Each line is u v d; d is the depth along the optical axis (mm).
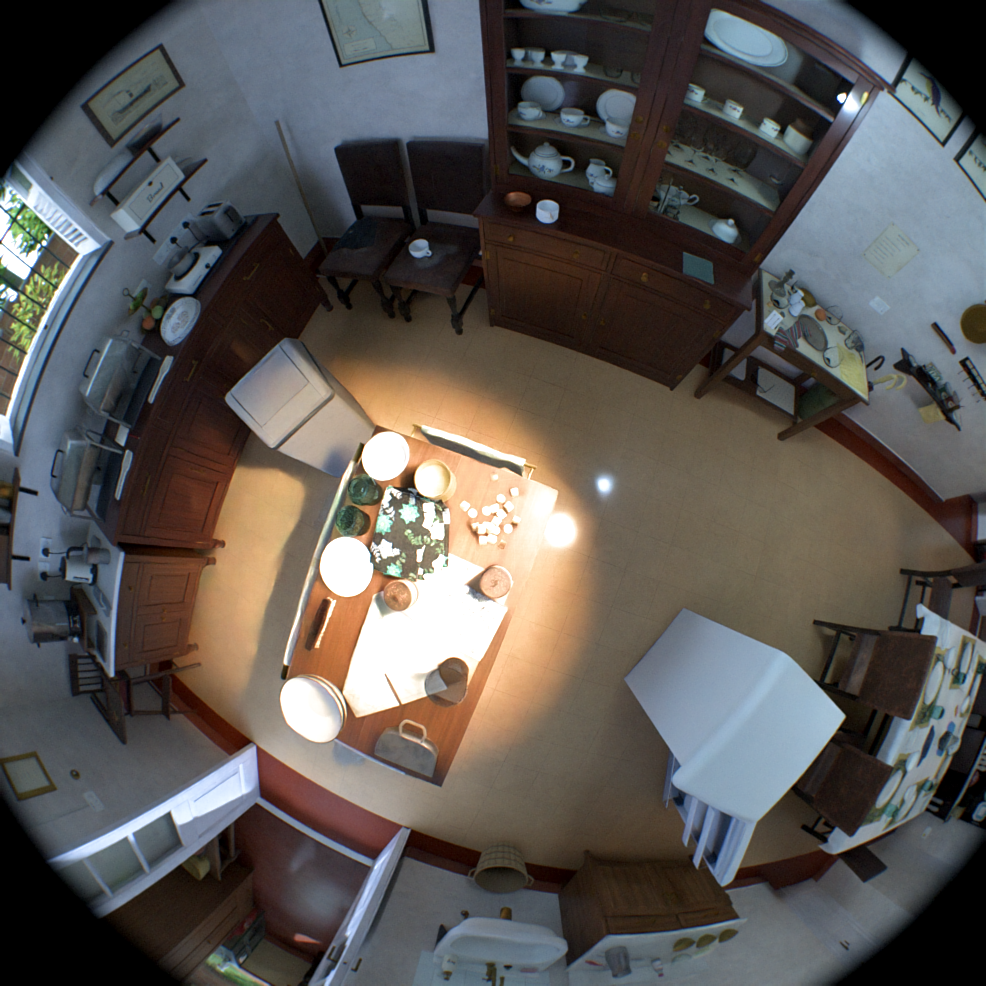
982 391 676
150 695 1418
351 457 1788
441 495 975
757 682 840
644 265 1156
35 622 524
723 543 1765
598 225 1139
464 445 1176
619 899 968
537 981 529
